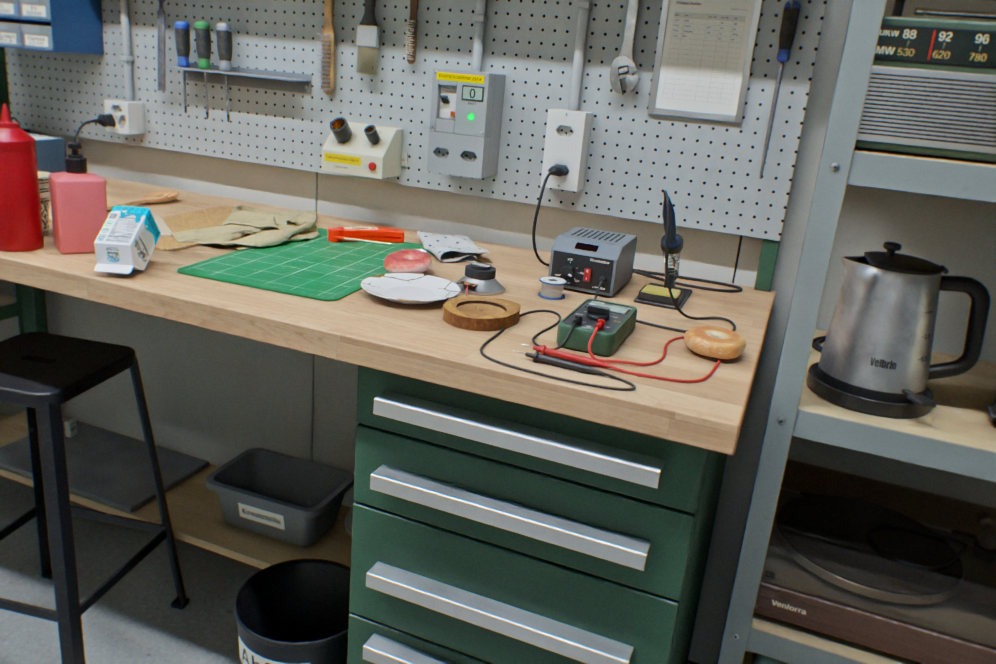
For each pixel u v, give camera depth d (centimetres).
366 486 120.6
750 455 166.5
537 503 109.8
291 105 181.9
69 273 127.8
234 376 215.7
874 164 102.6
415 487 113.0
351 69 173.9
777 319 157.5
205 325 119.5
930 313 112.1
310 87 178.5
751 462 166.8
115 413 237.2
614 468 100.3
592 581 109.6
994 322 143.2
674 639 109.3
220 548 179.5
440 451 113.8
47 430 144.3
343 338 110.5
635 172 156.0
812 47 138.9
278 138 185.5
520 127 162.6
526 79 159.7
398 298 125.6
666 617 106.6
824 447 160.2
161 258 140.1
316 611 163.8
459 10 161.4
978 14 102.1
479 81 154.1
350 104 176.1
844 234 149.0
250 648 141.9
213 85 188.7
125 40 192.8
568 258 139.8
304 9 174.6
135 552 207.5
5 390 143.5
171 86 193.4
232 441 221.9
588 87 155.4
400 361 107.8
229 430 221.3
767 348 159.7
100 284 125.8
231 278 130.7
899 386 113.4
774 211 148.0
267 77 175.5
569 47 154.8
